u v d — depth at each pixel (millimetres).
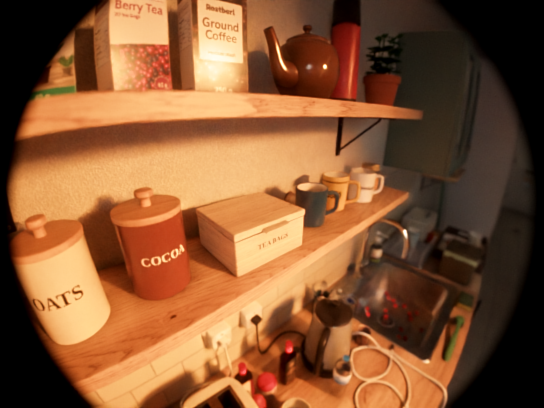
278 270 425
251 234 395
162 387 584
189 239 526
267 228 409
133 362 262
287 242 469
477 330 1779
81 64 308
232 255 396
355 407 614
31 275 213
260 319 714
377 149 1089
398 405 604
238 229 391
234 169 566
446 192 2458
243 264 405
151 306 338
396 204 780
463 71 807
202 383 685
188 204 509
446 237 1498
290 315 943
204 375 688
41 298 225
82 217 373
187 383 646
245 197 537
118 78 239
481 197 2308
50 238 242
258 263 430
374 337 844
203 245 496
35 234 238
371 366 735
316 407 621
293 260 453
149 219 302
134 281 339
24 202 302
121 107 188
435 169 995
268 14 502
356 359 764
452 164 980
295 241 486
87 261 276
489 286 2288
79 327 262
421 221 1474
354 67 559
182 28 312
